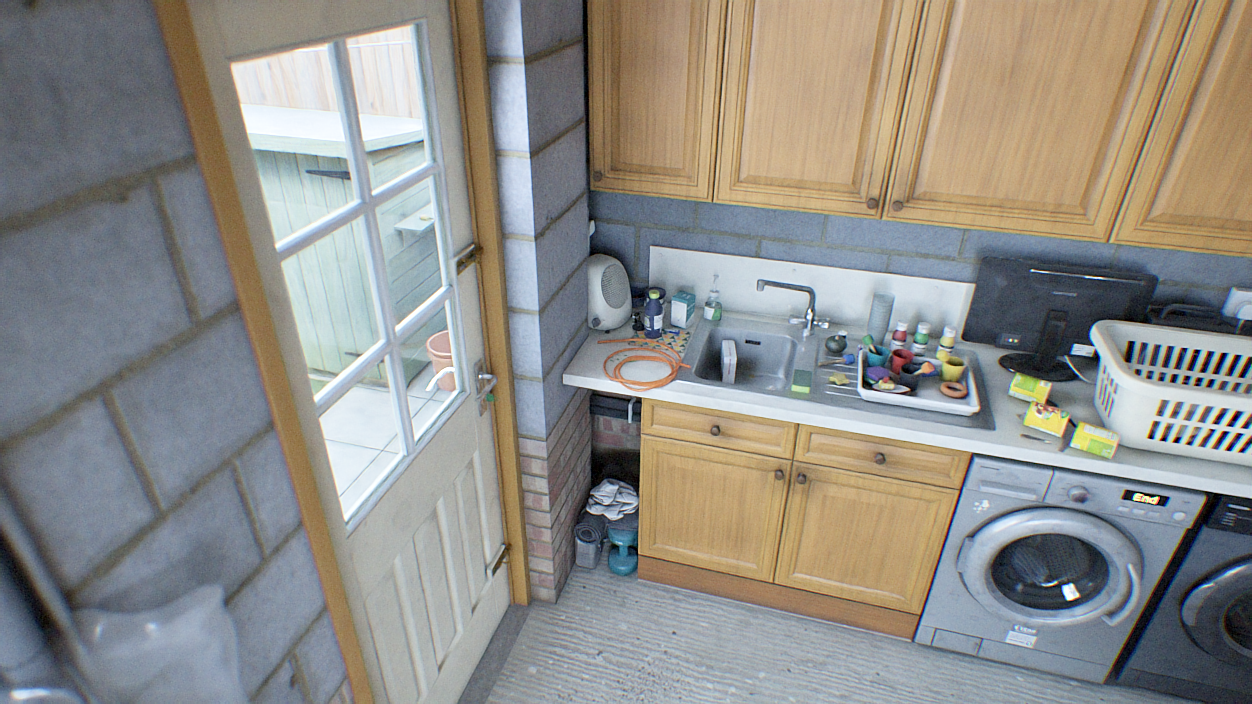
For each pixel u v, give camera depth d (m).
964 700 2.402
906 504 2.297
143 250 0.956
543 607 2.703
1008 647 2.466
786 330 2.643
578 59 2.096
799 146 2.120
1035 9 1.808
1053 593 2.366
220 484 1.149
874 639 2.602
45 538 0.886
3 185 0.782
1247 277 2.260
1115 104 1.863
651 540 2.670
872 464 2.258
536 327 2.116
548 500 2.453
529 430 2.322
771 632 2.622
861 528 2.387
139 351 0.973
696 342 2.560
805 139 2.106
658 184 2.288
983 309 2.397
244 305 1.129
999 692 2.429
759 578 2.617
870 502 2.327
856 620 2.617
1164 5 1.737
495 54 1.755
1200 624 2.197
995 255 2.430
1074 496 2.087
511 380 2.222
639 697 2.396
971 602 2.412
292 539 1.341
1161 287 2.341
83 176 0.864
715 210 2.613
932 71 1.932
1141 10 1.753
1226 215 1.915
